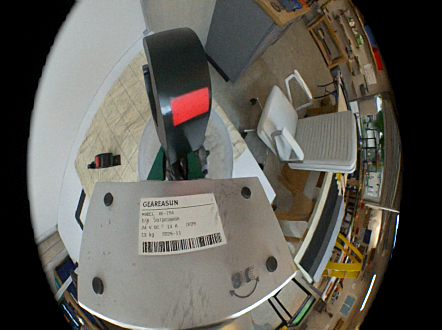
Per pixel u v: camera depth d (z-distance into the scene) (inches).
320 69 75.62
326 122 27.84
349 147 17.51
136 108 13.48
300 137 39.08
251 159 17.64
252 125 54.14
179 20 20.22
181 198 2.25
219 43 35.77
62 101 4.50
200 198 2.35
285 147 39.70
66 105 5.61
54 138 4.73
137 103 13.47
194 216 2.09
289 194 61.46
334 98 84.33
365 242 69.28
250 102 53.69
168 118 2.13
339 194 33.72
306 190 66.13
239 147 16.97
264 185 18.35
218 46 37.27
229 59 38.88
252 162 17.69
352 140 16.60
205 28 31.16
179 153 3.35
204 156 13.10
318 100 70.84
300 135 39.46
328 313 68.83
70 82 4.76
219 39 34.23
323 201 28.35
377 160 39.50
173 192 2.29
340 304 58.93
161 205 2.04
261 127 37.55
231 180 2.85
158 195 2.16
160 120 2.42
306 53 68.68
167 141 2.54
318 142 29.99
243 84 52.66
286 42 61.34
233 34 28.99
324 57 82.83
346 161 18.01
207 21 28.45
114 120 12.61
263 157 55.98
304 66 66.39
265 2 15.06
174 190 2.33
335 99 84.43
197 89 2.21
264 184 18.34
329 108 42.01
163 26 18.09
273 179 57.91
